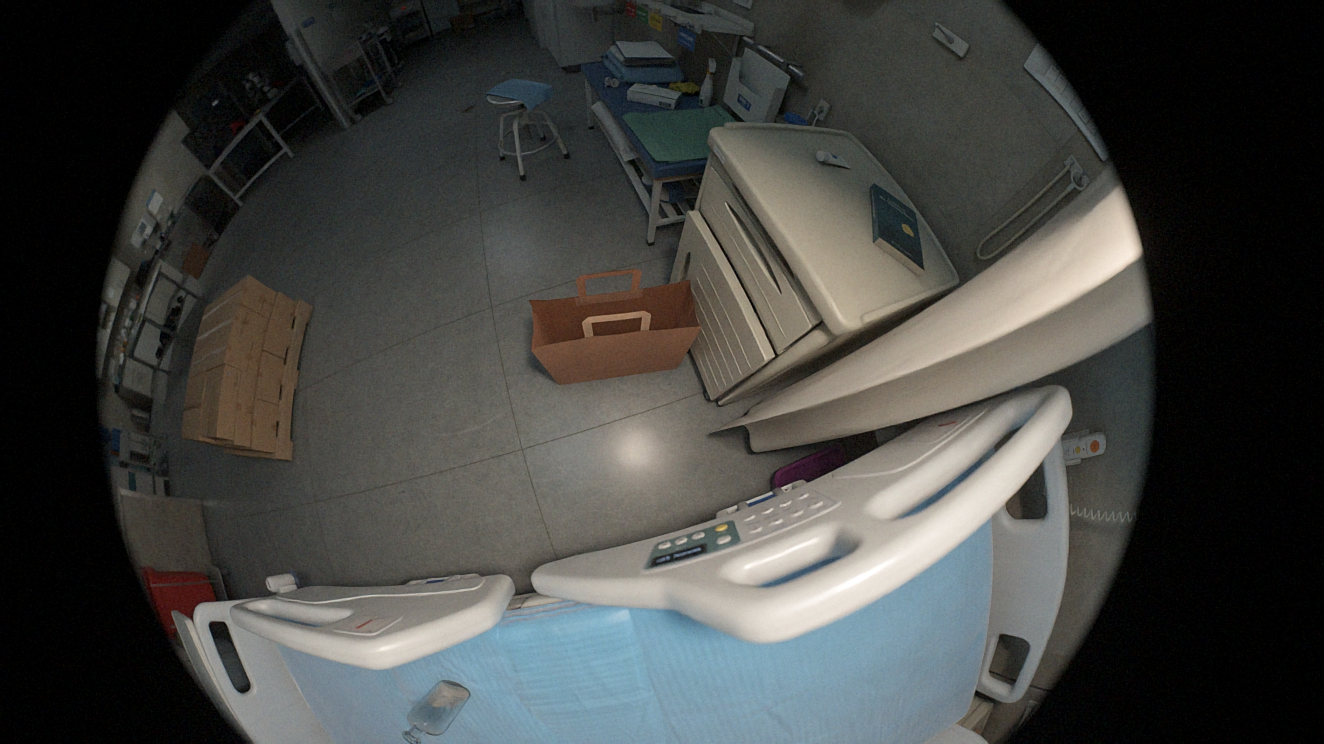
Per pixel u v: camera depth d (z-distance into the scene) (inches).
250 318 31.70
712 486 42.13
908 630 11.21
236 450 34.81
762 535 13.31
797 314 20.39
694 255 31.65
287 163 73.68
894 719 8.42
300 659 11.44
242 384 29.69
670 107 39.98
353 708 10.79
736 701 13.18
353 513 38.72
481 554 38.64
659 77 41.82
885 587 6.28
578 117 64.77
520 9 116.94
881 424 16.84
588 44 64.87
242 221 64.49
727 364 32.79
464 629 12.00
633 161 59.24
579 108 66.27
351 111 67.90
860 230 18.11
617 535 40.15
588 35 61.54
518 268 51.14
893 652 11.03
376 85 67.62
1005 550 10.69
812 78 23.03
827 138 21.66
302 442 41.36
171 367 43.21
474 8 109.57
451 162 60.42
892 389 15.10
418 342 47.29
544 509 40.91
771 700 12.59
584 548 39.54
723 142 20.02
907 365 9.26
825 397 15.20
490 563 38.33
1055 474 6.99
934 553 5.97
